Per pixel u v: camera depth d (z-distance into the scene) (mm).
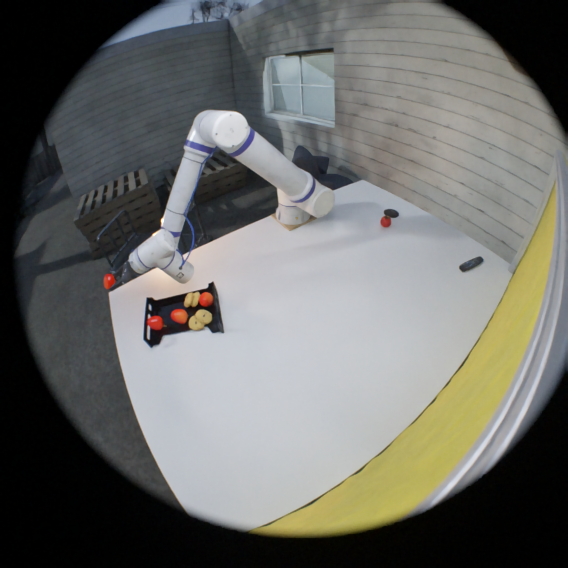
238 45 3224
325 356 867
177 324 965
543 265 396
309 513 344
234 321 995
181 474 501
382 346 881
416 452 296
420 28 1228
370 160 2460
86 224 2469
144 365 814
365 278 1147
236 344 913
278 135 3609
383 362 830
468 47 1046
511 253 1554
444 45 1186
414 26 1253
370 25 1534
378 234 1390
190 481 487
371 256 1257
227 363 850
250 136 844
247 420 685
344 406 717
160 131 3667
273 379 804
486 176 1515
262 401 740
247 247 1347
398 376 780
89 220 2439
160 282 1166
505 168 1344
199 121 813
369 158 2458
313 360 857
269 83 3313
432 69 1405
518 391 91
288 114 3363
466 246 1284
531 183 1200
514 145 1196
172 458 542
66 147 2587
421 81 1550
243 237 1415
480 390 283
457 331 886
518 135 1130
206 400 732
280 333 950
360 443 610
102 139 3016
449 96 1435
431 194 2044
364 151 2466
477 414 219
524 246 1006
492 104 1181
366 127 2284
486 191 1569
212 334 946
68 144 2589
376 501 194
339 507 267
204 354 875
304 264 1234
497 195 1497
